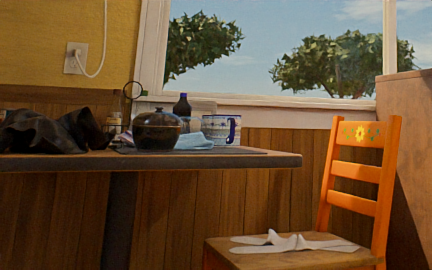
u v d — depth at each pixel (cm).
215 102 179.2
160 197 185.1
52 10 182.5
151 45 193.4
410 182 195.4
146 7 194.9
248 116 204.0
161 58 199.7
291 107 212.8
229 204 195.0
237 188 197.4
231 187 196.5
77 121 118.4
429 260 179.9
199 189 191.4
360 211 161.6
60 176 173.1
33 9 180.0
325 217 180.7
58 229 169.8
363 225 216.8
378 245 147.9
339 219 212.7
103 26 188.7
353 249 153.8
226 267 144.5
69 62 181.0
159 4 197.8
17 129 106.3
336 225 211.6
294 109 212.9
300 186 208.4
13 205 165.9
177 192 187.9
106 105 183.5
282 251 149.1
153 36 194.4
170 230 184.3
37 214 168.2
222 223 192.5
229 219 193.9
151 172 185.5
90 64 184.3
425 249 182.6
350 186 217.8
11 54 174.4
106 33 188.7
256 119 205.1
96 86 183.7
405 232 194.4
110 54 187.8
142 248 179.3
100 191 177.3
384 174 154.8
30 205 167.8
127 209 137.9
